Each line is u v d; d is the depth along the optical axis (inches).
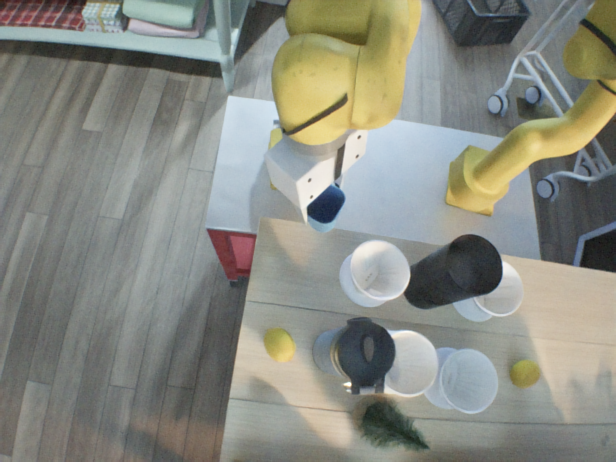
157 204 61.07
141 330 54.75
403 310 29.29
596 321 31.20
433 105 74.91
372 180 35.94
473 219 36.06
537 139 26.52
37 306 53.60
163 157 63.79
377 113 12.57
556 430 27.76
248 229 32.81
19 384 49.83
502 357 29.11
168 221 60.43
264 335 27.36
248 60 72.50
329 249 30.07
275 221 30.22
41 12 60.40
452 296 23.76
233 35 64.08
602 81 24.02
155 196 61.45
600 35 19.03
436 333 29.05
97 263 56.87
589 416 28.43
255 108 36.77
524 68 82.51
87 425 49.63
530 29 87.66
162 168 63.14
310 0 13.29
